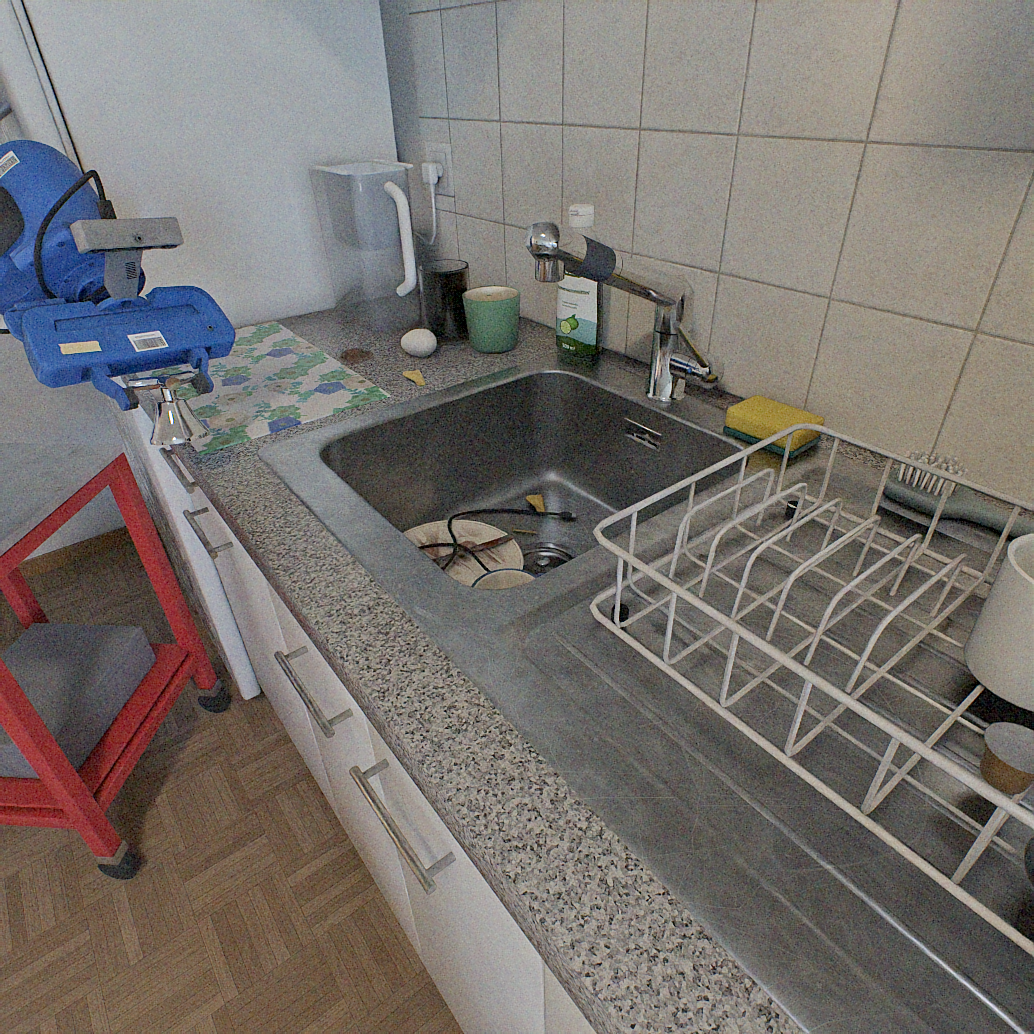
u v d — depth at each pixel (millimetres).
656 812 396
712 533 615
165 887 1264
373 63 1137
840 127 658
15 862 1314
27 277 723
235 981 1129
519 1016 640
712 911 349
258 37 1023
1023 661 421
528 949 527
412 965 1141
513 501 1022
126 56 939
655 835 384
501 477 1020
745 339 833
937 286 641
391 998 1101
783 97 690
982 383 640
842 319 726
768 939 337
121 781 1246
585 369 972
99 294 724
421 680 489
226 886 1262
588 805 402
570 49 885
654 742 447
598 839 384
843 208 683
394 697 476
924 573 581
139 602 1956
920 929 347
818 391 780
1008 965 332
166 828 1363
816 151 684
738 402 866
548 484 1058
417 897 861
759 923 343
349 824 1151
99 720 1279
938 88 583
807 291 746
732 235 795
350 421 851
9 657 1335
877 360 712
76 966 1156
